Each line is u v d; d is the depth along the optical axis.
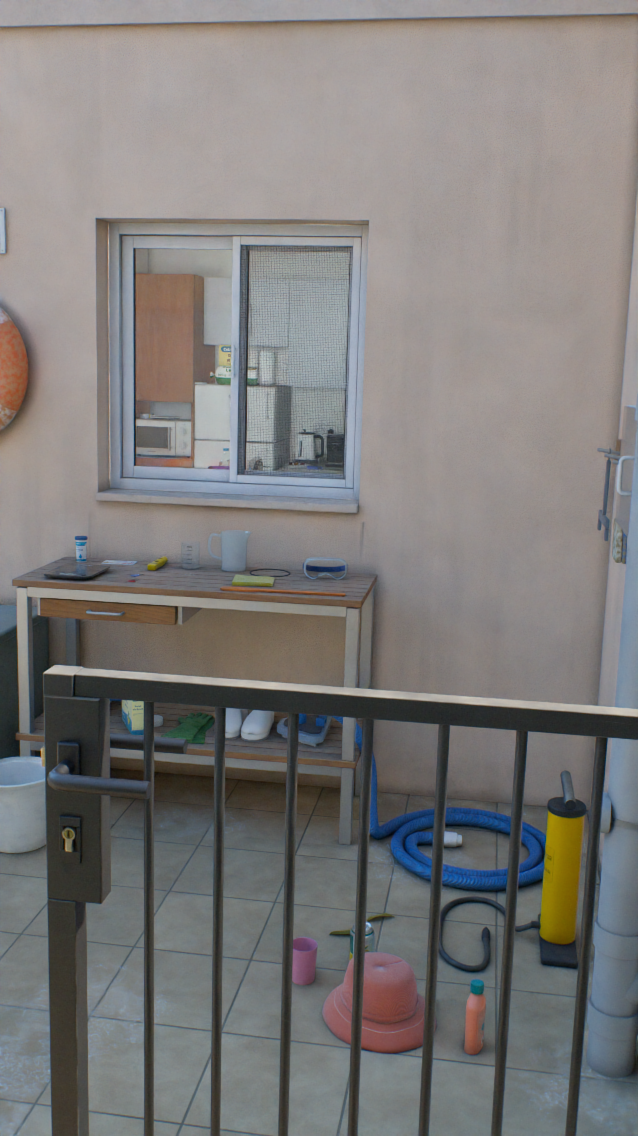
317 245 3.967
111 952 2.964
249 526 4.044
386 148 3.735
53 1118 1.490
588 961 1.344
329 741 3.799
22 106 3.908
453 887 3.386
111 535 4.136
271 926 3.125
